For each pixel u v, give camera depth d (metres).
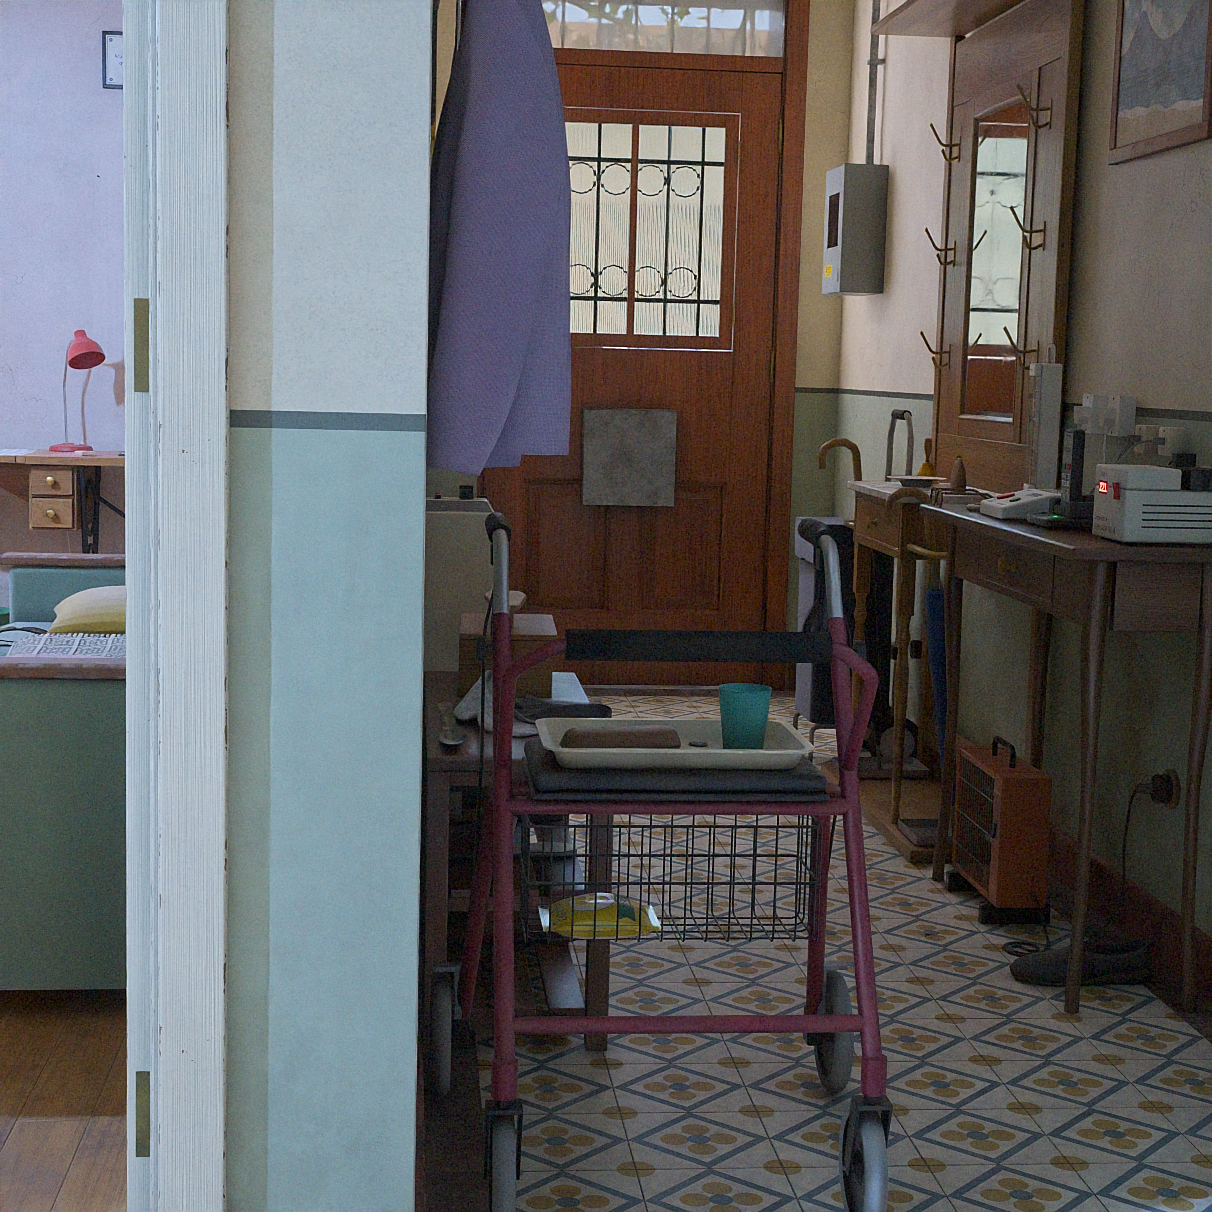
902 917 3.901
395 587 2.016
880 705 5.129
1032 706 4.157
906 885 4.146
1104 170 4.052
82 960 3.151
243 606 2.003
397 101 1.956
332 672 2.020
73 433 6.306
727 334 6.477
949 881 4.101
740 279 6.457
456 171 2.246
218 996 2.032
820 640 2.360
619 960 3.569
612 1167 2.649
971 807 4.014
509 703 2.410
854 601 5.296
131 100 2.083
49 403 6.287
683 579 6.566
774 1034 3.195
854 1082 2.989
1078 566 3.333
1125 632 3.895
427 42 1.952
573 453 6.473
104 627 4.283
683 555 6.556
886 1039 3.185
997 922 3.869
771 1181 2.617
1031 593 3.581
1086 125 4.164
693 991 3.403
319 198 1.960
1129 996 3.443
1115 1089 2.992
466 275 2.239
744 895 4.034
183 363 1.950
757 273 6.460
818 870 2.768
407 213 1.971
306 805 2.035
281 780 2.029
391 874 2.052
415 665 2.028
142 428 2.126
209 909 2.020
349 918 2.054
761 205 6.434
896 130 5.796
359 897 2.052
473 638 3.541
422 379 1.993
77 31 6.156
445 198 2.291
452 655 4.137
